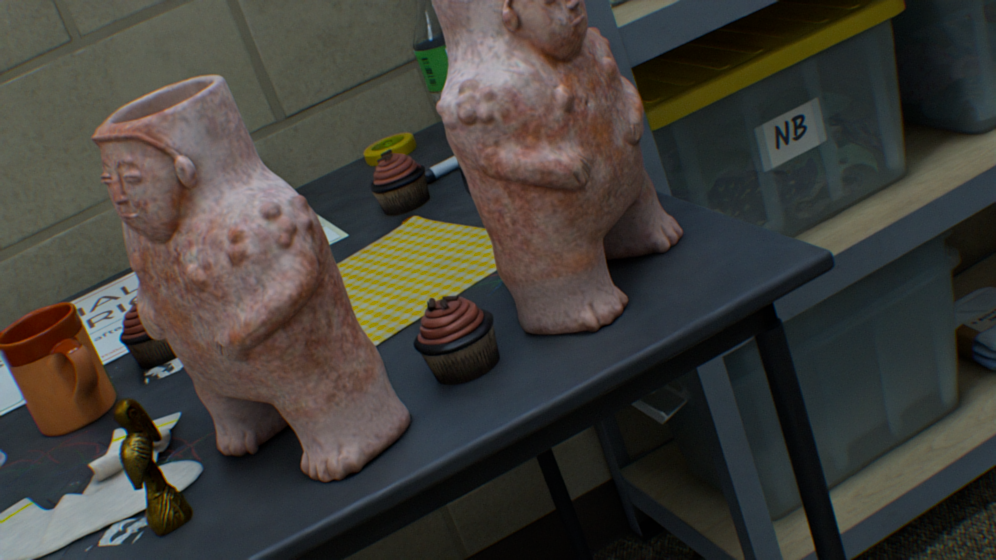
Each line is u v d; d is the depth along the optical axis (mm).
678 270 1132
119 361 1408
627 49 1475
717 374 1614
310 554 1002
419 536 2019
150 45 1709
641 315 1079
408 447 1013
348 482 995
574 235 1055
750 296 1048
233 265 947
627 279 1151
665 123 1579
